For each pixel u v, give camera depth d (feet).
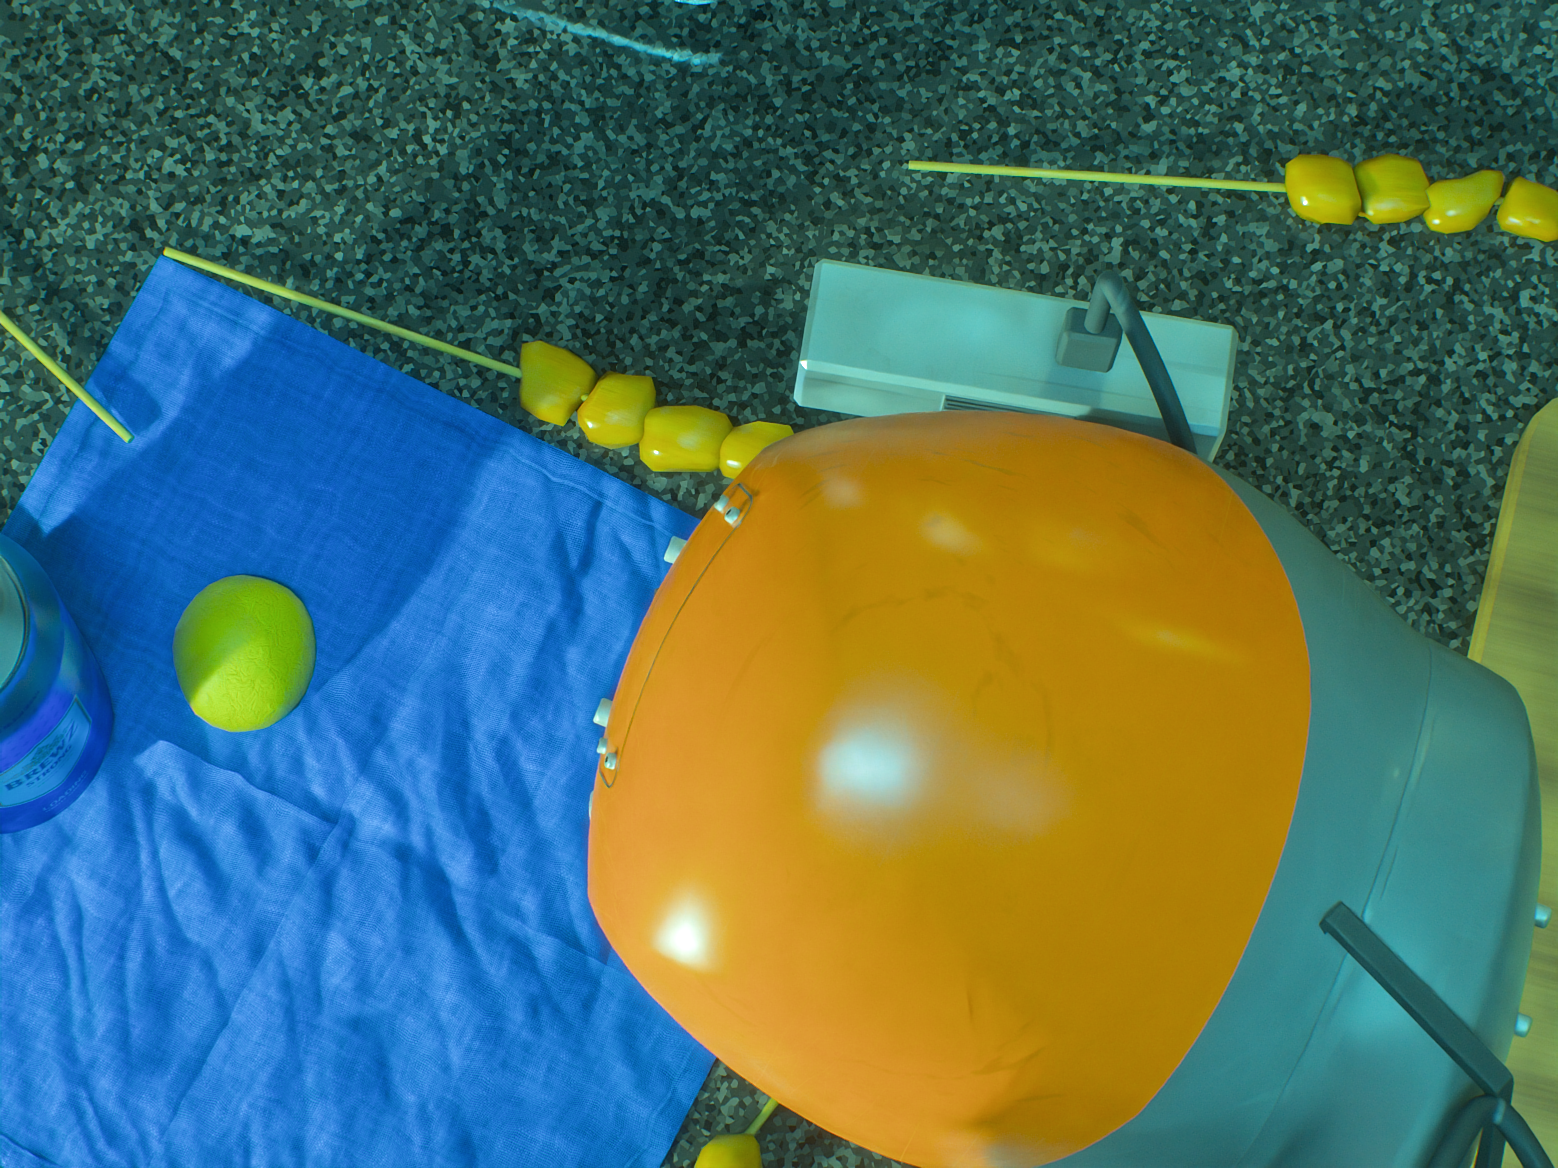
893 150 4.341
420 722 4.191
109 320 4.288
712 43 4.366
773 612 2.305
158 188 4.322
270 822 4.165
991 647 2.289
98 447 4.253
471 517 4.240
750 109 4.349
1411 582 4.240
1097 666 2.308
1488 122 4.355
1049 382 3.045
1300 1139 2.429
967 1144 2.419
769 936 2.303
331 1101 4.102
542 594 4.223
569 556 4.233
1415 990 2.376
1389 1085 2.390
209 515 4.238
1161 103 4.356
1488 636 4.160
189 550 4.230
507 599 4.221
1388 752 2.418
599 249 4.312
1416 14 4.382
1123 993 2.346
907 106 4.352
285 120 4.341
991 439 2.394
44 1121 4.094
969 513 2.320
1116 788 2.310
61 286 4.296
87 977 4.128
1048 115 4.352
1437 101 4.360
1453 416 4.281
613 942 2.405
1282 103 4.358
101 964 4.131
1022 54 4.367
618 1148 4.095
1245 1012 2.386
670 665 2.351
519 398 4.258
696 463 4.226
